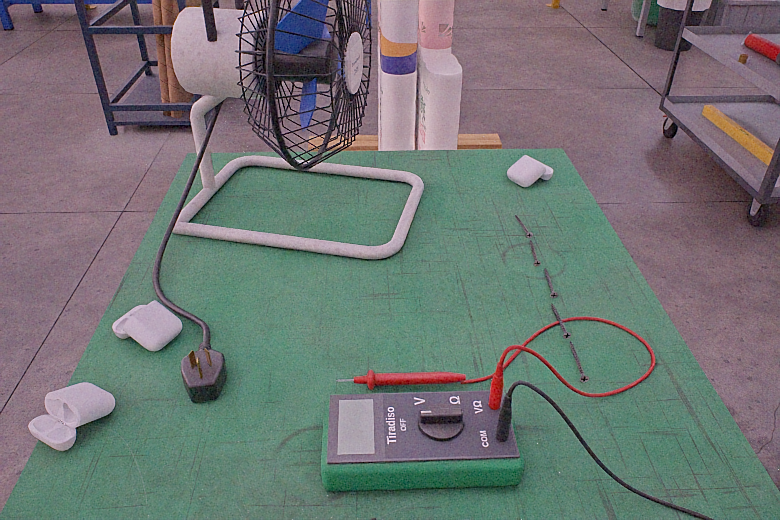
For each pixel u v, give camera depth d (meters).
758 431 1.534
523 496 0.479
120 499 0.475
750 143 2.474
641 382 0.578
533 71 3.770
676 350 0.614
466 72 3.748
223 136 2.963
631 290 0.693
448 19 1.914
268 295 0.682
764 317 1.891
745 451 0.515
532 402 0.557
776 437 1.519
